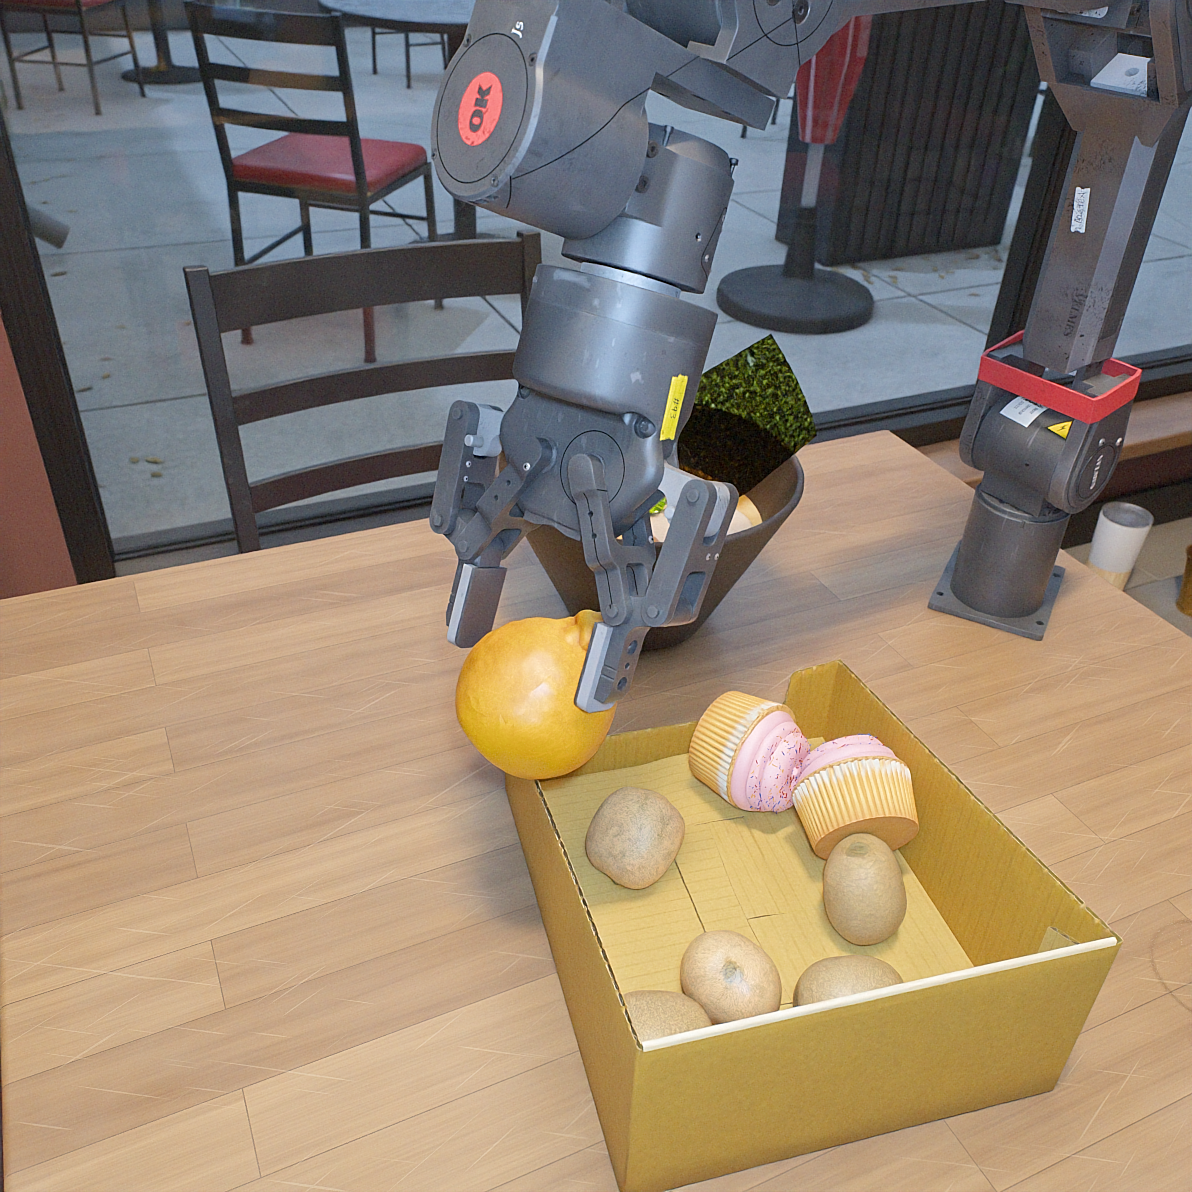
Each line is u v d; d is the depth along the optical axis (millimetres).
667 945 544
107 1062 490
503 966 538
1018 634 778
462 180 381
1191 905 586
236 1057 494
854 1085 445
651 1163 437
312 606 774
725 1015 478
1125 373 702
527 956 543
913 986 416
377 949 543
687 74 392
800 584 820
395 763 649
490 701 460
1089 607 810
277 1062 493
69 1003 513
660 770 642
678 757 650
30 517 1375
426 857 592
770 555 851
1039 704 717
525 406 463
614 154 381
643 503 450
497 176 368
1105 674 745
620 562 439
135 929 547
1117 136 614
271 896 567
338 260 1176
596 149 376
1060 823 631
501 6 368
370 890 572
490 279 1254
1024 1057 470
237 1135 465
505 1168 458
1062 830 626
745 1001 473
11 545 1383
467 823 613
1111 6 537
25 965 529
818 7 399
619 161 384
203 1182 449
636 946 543
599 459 441
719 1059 407
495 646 473
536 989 528
